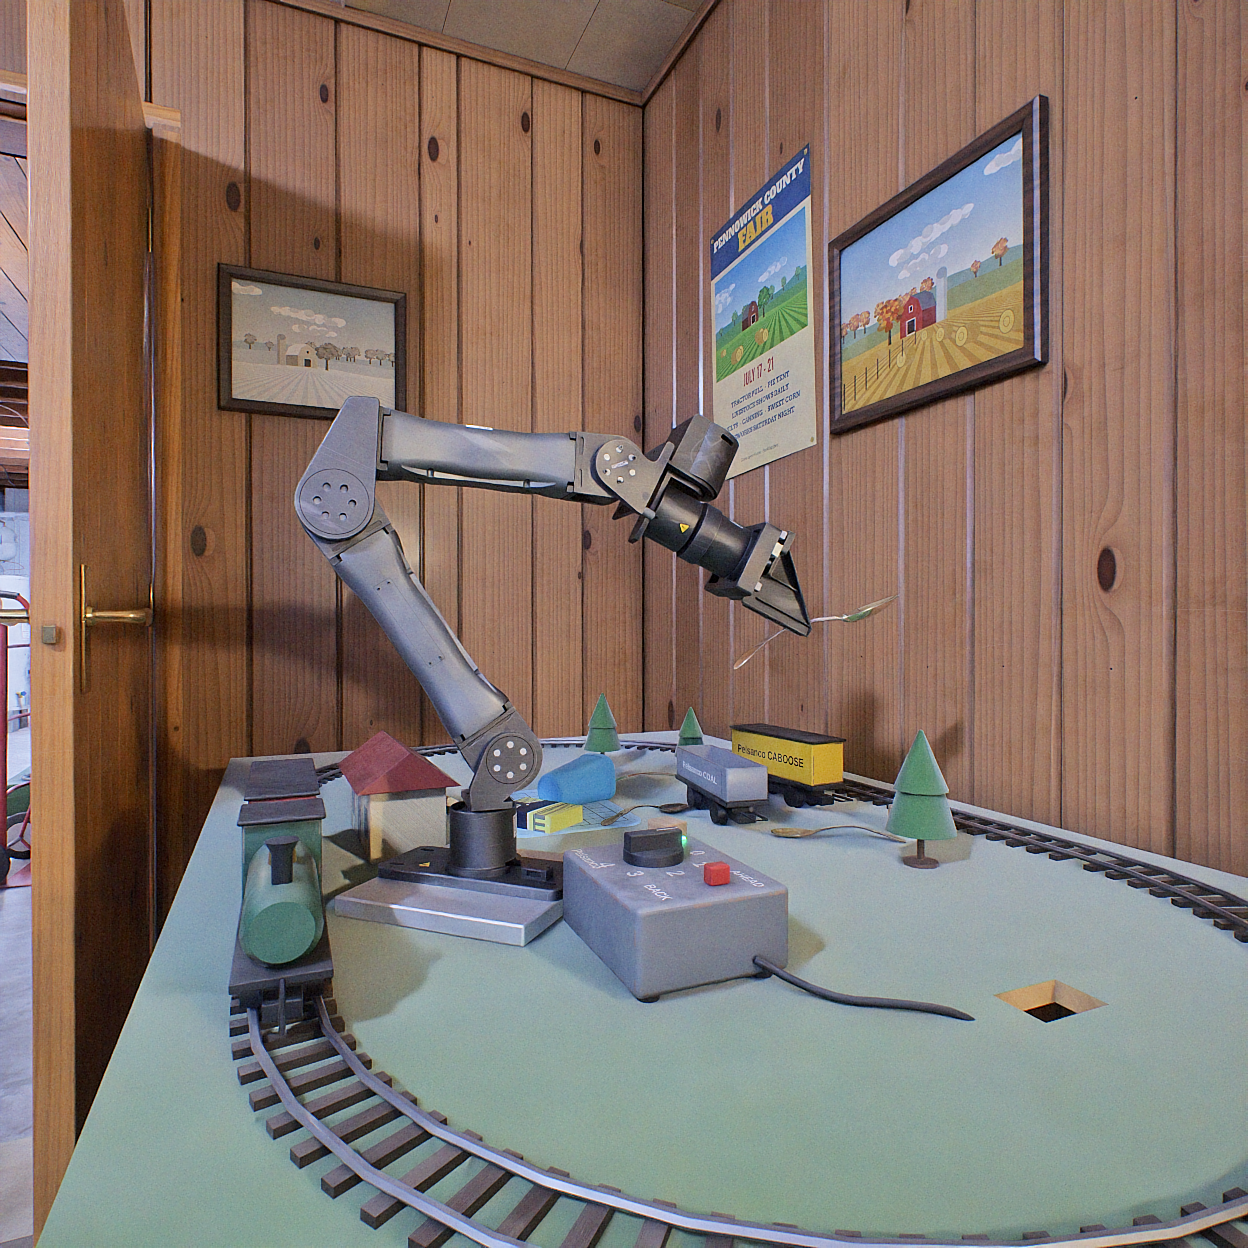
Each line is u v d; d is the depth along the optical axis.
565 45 1.877
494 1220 0.329
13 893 2.933
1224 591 0.794
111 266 1.139
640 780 1.251
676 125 1.895
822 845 0.885
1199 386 0.815
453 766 1.375
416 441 0.675
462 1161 0.364
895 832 0.800
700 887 0.549
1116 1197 0.342
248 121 1.695
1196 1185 0.350
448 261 1.861
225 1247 0.315
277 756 1.479
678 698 1.894
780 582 0.798
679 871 0.584
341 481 0.641
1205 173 0.809
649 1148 0.375
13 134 1.629
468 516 1.882
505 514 1.919
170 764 1.635
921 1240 0.305
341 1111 0.403
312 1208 0.336
